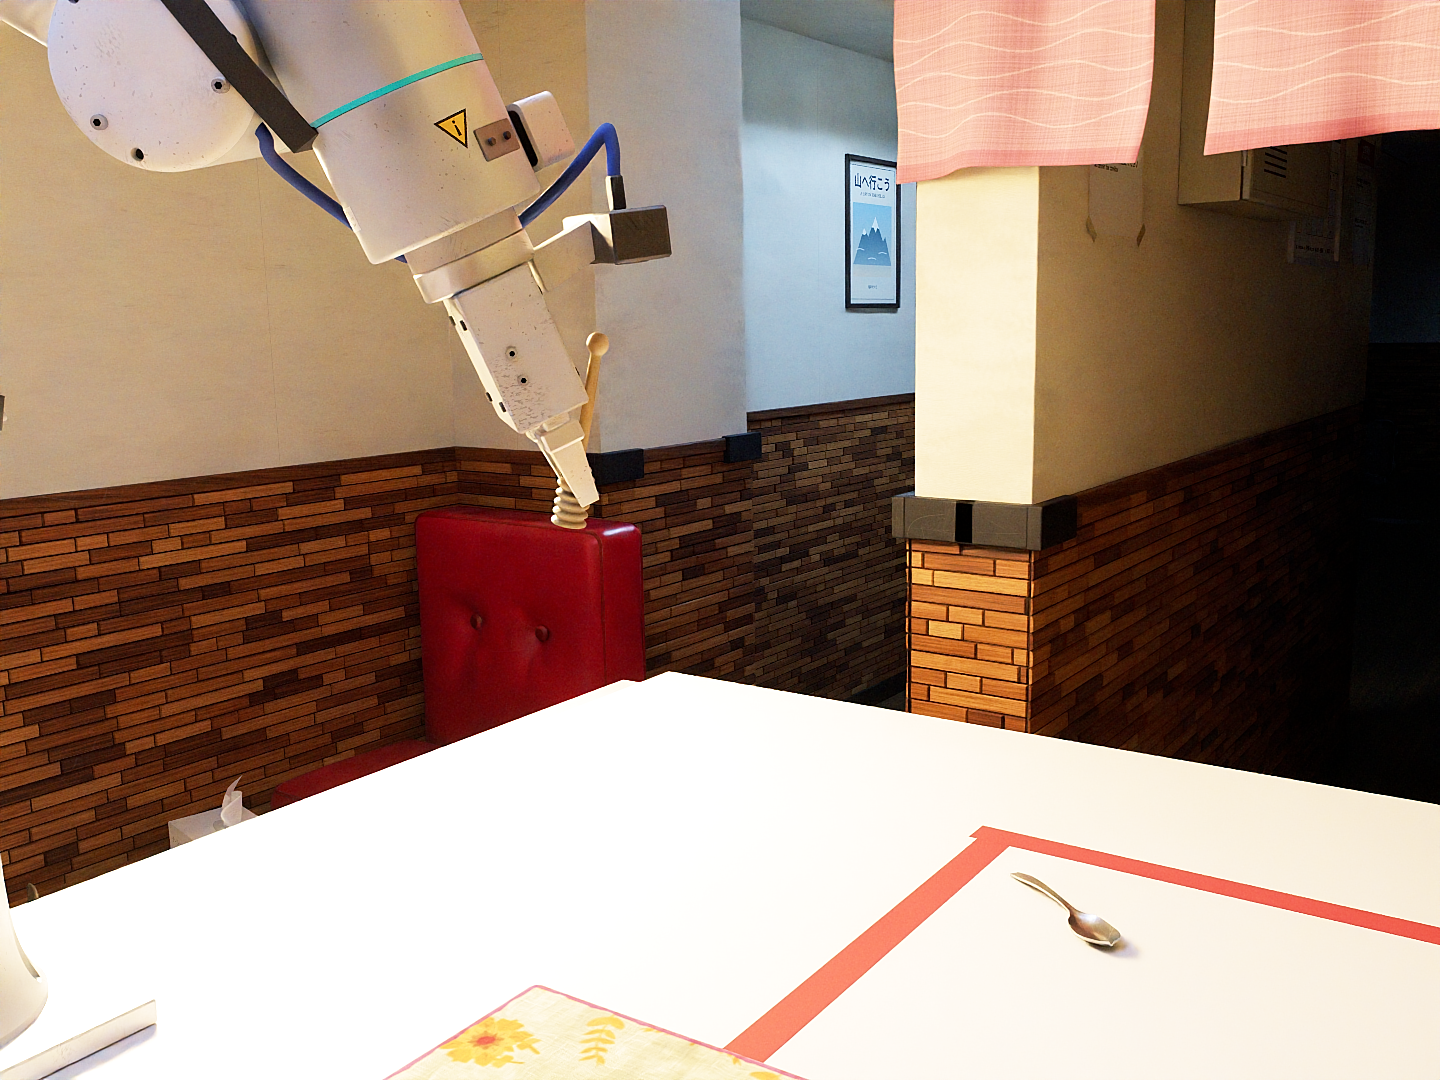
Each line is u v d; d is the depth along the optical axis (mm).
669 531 2587
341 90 608
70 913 946
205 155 626
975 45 1547
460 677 2478
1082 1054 739
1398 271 9123
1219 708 2440
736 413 2750
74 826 2051
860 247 3878
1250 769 2682
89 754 2061
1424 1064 723
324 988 831
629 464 2443
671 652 2624
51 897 980
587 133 2316
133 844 2139
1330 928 884
